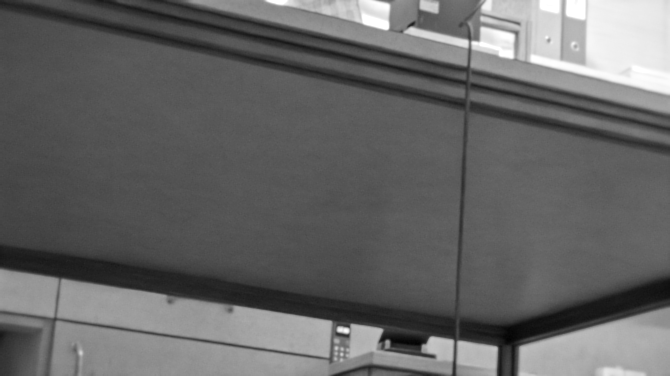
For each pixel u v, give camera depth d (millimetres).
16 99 2048
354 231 2569
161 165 2288
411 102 1950
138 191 2431
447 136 2067
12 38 1837
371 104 1968
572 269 2710
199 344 3243
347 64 1768
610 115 1902
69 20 1671
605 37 4542
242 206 2471
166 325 3224
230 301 2990
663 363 4366
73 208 2557
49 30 1804
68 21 1673
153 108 2044
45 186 2442
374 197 2369
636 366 4329
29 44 1852
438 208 2402
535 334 3106
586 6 4194
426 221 2479
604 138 1916
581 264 2672
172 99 2004
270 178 2312
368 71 1777
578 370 4254
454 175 2232
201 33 1704
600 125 1889
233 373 3257
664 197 2262
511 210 2384
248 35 1735
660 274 2699
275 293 3030
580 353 4268
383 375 3272
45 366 3127
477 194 2315
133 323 3198
